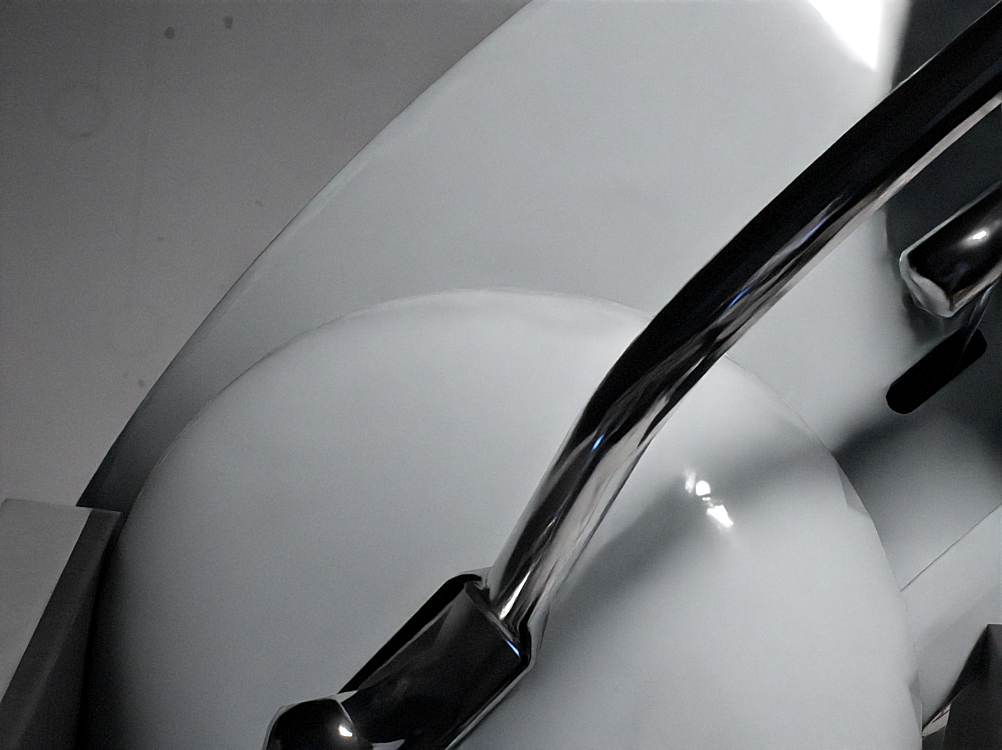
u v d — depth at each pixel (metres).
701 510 0.117
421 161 0.146
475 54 0.146
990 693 0.137
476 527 0.119
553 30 0.146
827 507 0.122
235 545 0.124
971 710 0.141
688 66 0.146
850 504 0.125
